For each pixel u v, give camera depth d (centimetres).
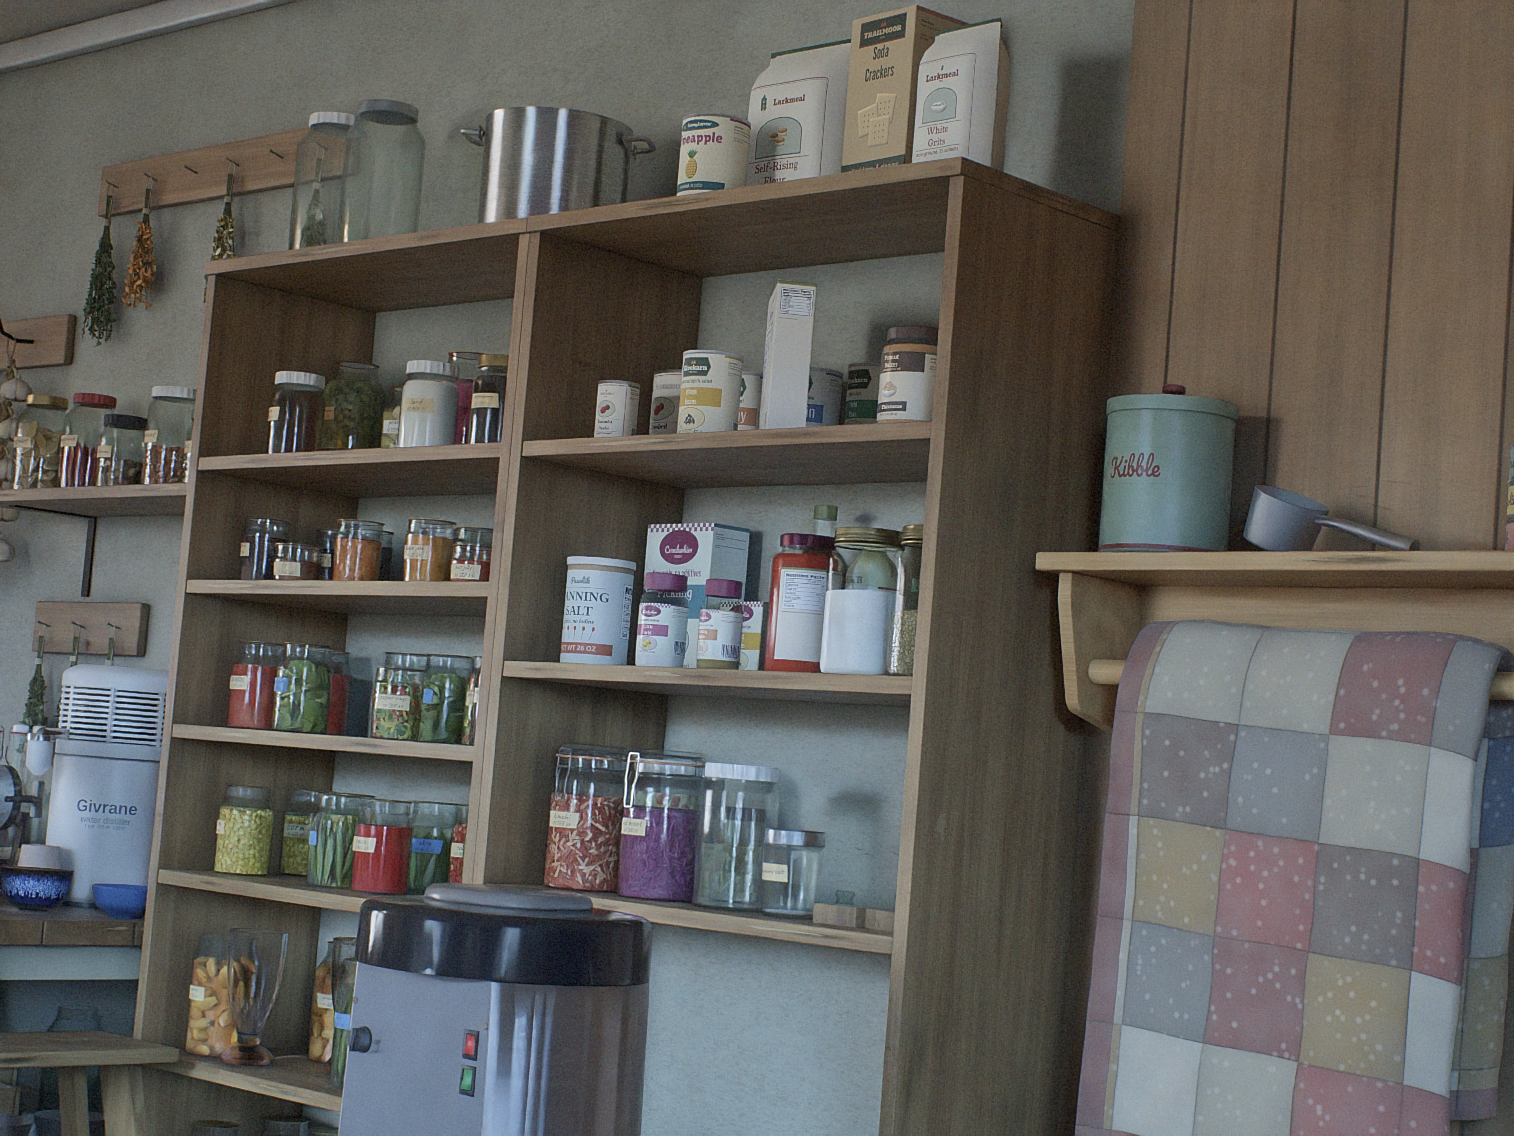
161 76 443.7
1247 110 288.3
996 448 281.7
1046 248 288.3
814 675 284.2
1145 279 295.3
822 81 314.8
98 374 446.7
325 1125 380.8
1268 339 283.0
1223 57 291.4
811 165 314.2
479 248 338.2
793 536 300.6
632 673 304.0
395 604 355.9
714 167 311.5
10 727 453.4
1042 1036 288.4
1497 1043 249.8
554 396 326.2
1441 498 266.4
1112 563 273.2
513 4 380.3
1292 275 281.8
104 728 389.8
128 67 451.3
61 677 443.9
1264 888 258.0
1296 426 279.3
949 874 276.0
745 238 318.7
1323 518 262.2
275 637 380.8
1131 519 274.1
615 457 315.6
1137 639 274.6
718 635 305.9
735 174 312.6
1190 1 295.4
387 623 384.1
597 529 331.9
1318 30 283.1
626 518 335.7
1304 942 254.5
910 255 321.1
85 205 455.9
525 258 325.6
